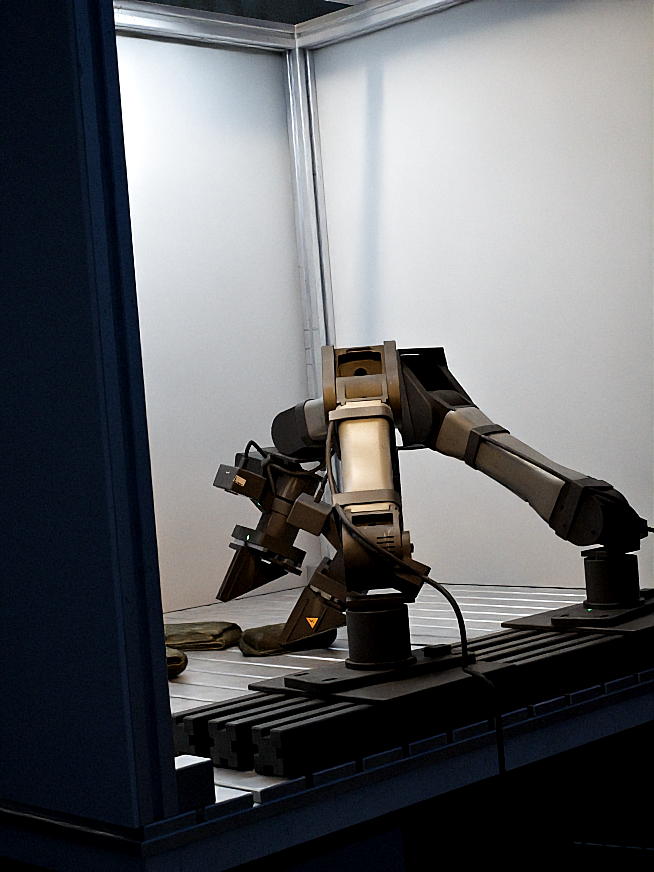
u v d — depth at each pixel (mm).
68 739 1261
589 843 3571
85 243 1196
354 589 1539
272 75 2715
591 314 2354
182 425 2545
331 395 1735
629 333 2308
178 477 2535
